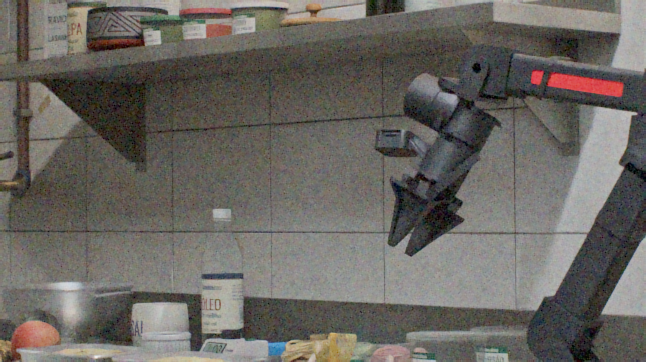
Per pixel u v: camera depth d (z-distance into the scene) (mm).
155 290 3455
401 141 2184
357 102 3021
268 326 3161
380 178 2976
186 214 3381
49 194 3743
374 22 2578
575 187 2656
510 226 2754
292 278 3146
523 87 2101
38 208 3774
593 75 2047
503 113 2767
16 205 3841
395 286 2947
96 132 3419
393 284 2950
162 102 3442
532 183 2720
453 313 2815
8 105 3869
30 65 3279
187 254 3378
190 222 3372
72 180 3677
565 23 2502
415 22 2514
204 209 3339
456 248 2841
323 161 3085
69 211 3685
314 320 3067
